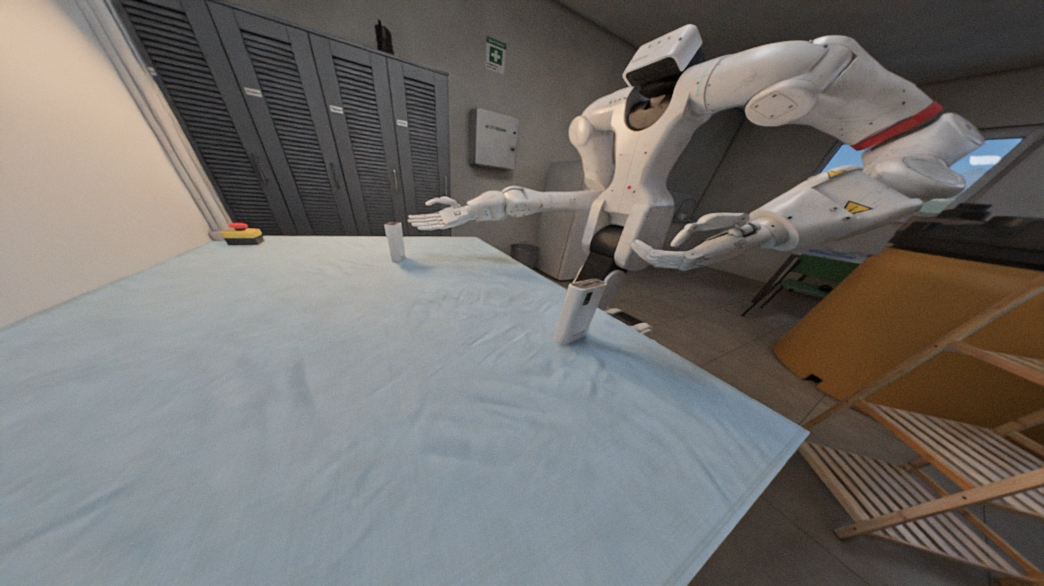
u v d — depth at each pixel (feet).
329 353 1.155
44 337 1.070
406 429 0.842
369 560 0.547
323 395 0.936
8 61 1.285
